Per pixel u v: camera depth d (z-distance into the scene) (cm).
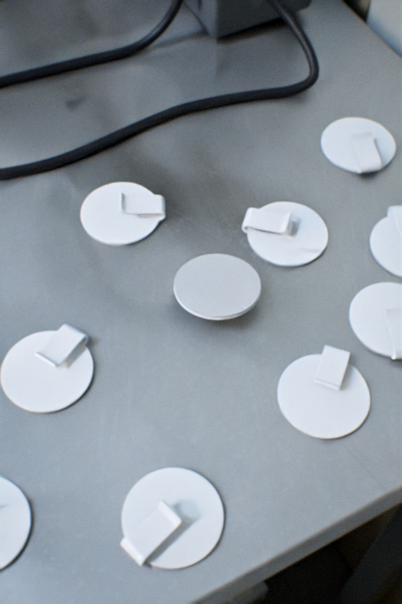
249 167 48.8
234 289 41.9
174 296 43.3
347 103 52.3
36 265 44.3
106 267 44.3
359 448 38.4
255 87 53.0
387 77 53.8
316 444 38.5
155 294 43.3
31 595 34.2
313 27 56.7
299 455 38.1
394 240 45.4
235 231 45.9
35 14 56.9
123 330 42.0
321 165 49.0
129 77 53.3
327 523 36.3
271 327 42.2
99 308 42.7
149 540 34.7
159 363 40.9
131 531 34.9
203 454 38.1
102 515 36.3
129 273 44.1
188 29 56.3
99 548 35.4
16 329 41.9
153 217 46.0
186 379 40.4
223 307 41.0
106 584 34.6
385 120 51.4
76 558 35.2
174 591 34.4
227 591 35.2
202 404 39.6
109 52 53.7
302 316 42.7
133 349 41.3
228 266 43.1
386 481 37.5
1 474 37.3
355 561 113.0
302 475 37.6
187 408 39.4
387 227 45.9
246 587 36.7
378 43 55.9
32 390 39.5
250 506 36.7
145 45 54.2
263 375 40.6
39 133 50.1
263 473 37.6
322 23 57.0
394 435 38.8
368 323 42.1
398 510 73.2
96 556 35.2
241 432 38.8
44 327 42.0
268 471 37.7
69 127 50.5
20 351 40.7
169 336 41.8
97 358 41.0
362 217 46.7
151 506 36.3
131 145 49.7
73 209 46.6
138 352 41.2
